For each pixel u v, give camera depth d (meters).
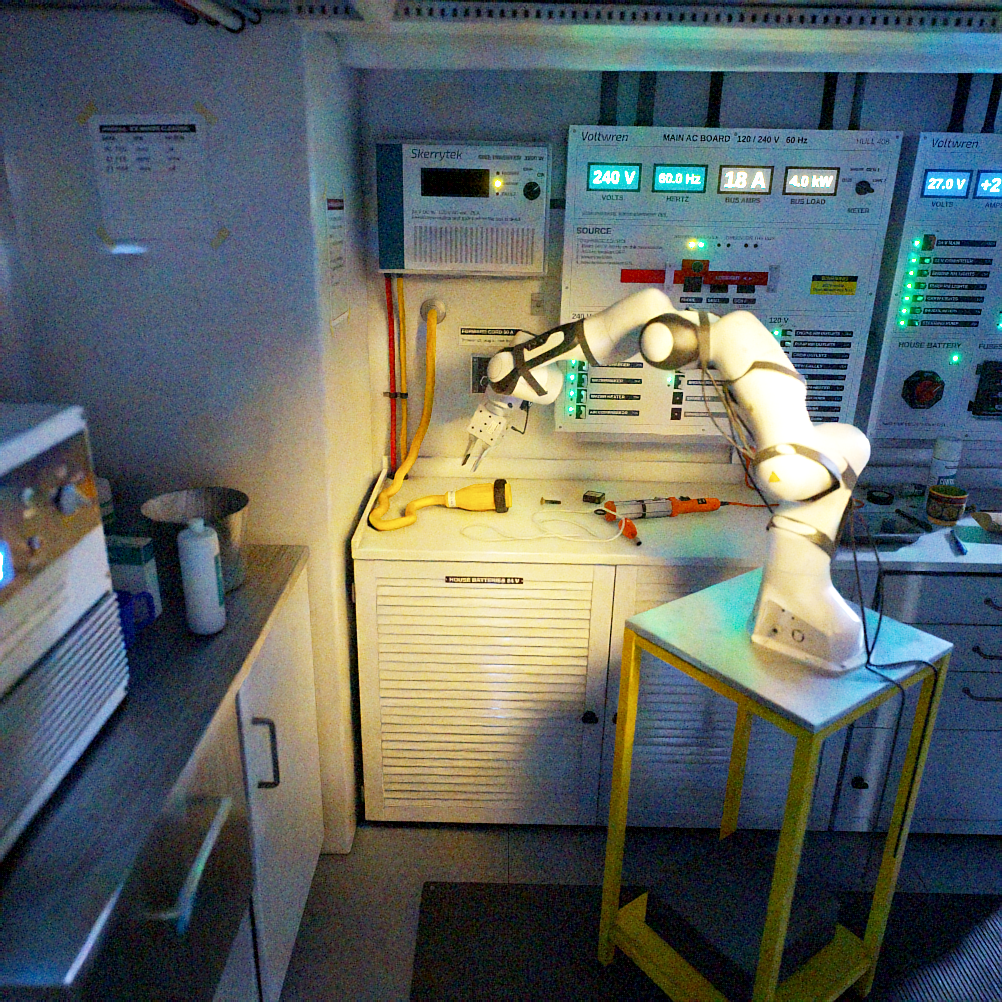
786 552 1.450
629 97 2.098
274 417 1.779
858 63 1.818
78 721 1.111
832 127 2.052
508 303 2.279
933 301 2.128
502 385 1.770
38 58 1.545
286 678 1.713
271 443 1.800
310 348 1.727
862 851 2.243
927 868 2.191
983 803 2.194
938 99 2.092
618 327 1.613
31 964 0.850
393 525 2.035
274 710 1.624
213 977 1.297
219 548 1.584
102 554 1.181
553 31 1.459
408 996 1.815
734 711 2.102
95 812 1.057
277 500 1.845
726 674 1.406
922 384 2.170
